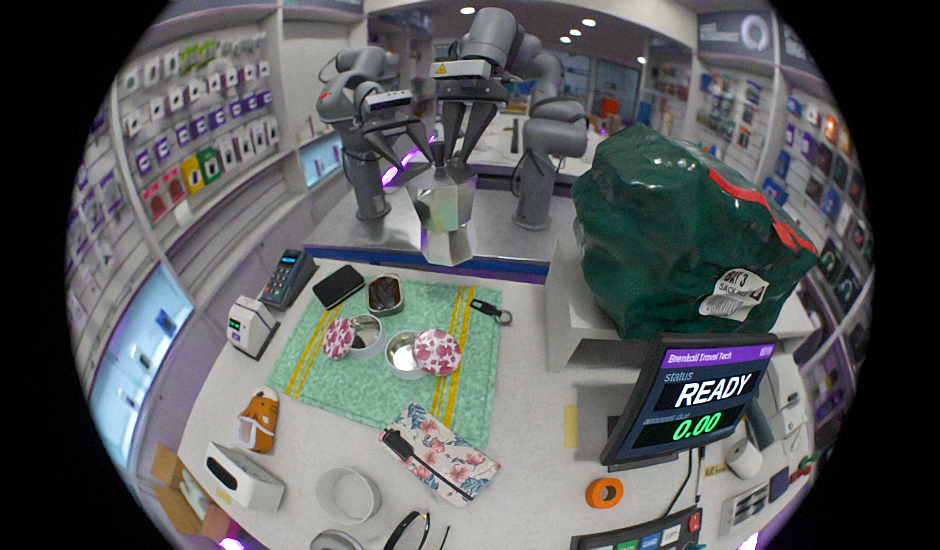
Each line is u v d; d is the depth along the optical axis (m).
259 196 1.420
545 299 0.536
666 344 0.182
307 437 0.304
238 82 0.815
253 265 1.294
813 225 0.453
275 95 1.142
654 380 0.188
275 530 0.157
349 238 0.713
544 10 2.511
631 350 0.430
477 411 0.362
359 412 0.349
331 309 0.500
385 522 0.222
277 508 0.185
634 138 0.244
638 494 0.227
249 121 1.103
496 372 0.416
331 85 0.416
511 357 0.437
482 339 0.461
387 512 0.235
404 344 0.442
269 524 0.162
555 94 0.603
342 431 0.324
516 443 0.324
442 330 0.475
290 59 1.185
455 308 0.514
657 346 0.187
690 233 0.163
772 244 0.136
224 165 0.936
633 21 1.186
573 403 0.366
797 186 0.559
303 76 1.416
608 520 0.206
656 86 2.236
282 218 1.494
